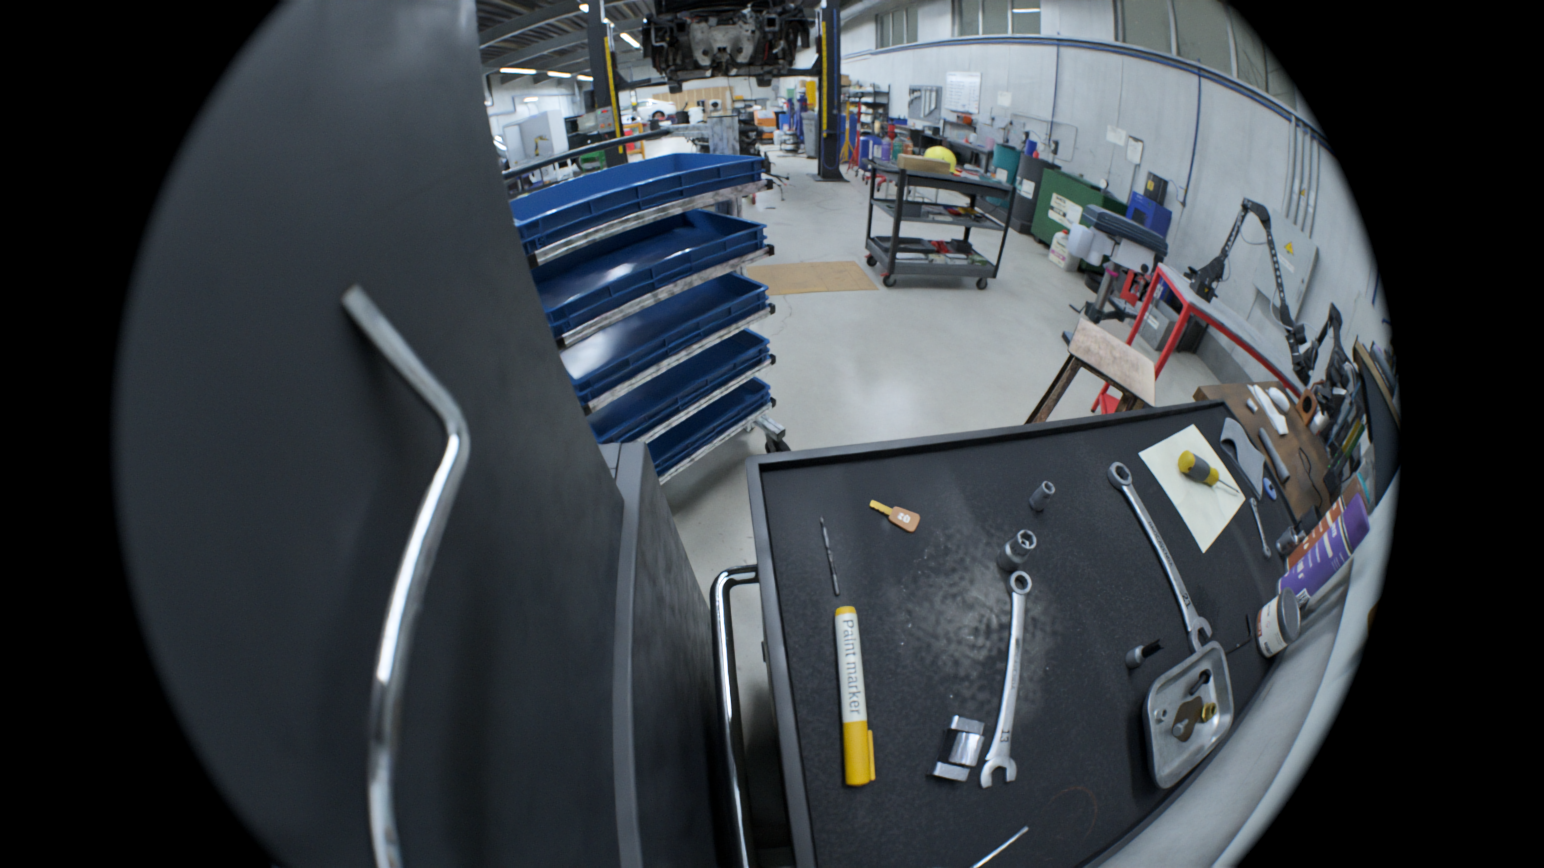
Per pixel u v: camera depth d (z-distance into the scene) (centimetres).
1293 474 30.3
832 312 238.7
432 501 7.6
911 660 25.8
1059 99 283.9
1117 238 153.1
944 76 494.7
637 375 93.2
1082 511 32.8
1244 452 33.5
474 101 9.5
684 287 88.4
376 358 7.3
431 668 7.6
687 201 75.6
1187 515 29.7
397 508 7.9
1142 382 70.4
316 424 5.2
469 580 10.6
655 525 35.3
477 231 11.9
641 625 25.9
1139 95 164.0
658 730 23.9
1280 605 12.6
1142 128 187.3
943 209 250.8
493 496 13.0
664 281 85.8
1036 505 33.3
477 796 6.8
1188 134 131.5
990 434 39.4
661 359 98.0
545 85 1406.6
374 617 6.1
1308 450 32.7
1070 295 273.1
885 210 233.0
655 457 125.2
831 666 26.1
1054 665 23.2
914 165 196.9
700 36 324.4
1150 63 119.4
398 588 5.9
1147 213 214.1
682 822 22.4
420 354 9.3
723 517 143.5
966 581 29.7
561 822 10.2
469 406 12.0
